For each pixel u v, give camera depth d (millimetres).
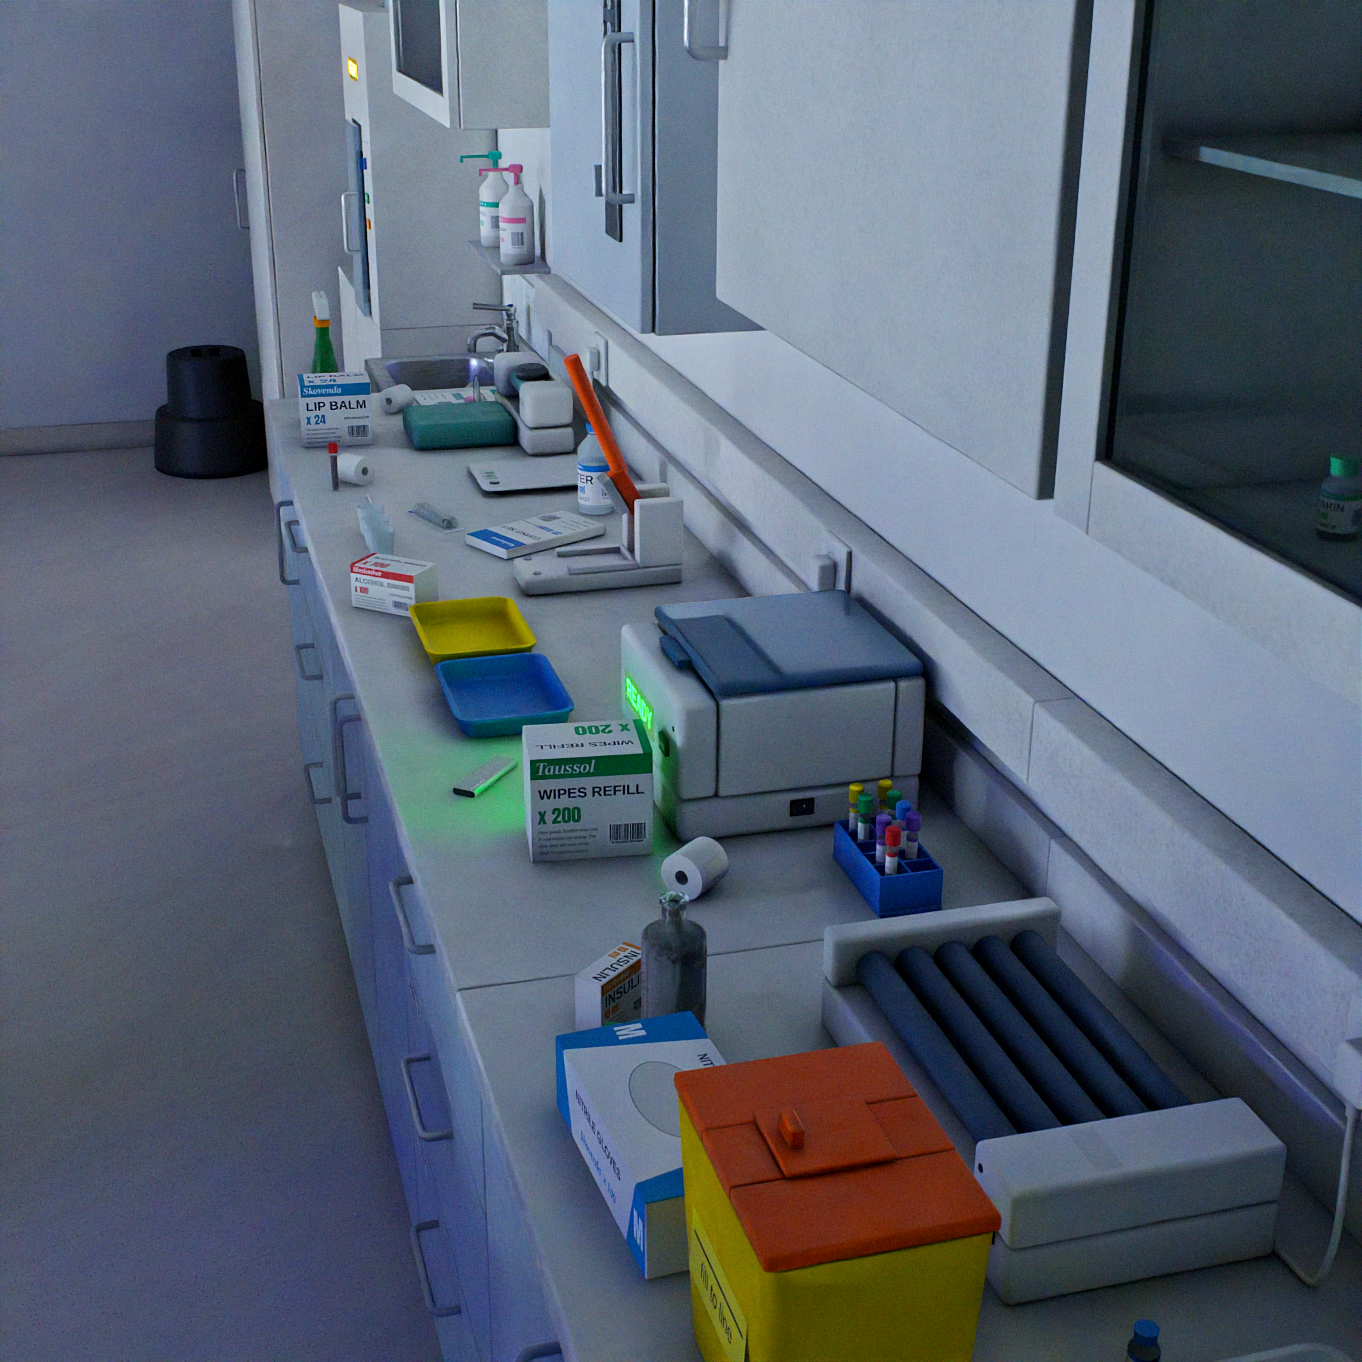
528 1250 1625
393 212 4480
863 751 2073
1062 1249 1367
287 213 5381
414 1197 2610
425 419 3567
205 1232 2848
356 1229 2856
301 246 5424
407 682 2485
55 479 6603
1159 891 1628
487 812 2128
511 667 2496
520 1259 1676
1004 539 1980
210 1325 2661
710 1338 1284
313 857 3977
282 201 5365
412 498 3263
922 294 1287
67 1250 2809
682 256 2260
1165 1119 1421
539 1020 1730
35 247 6660
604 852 2024
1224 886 1524
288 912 3758
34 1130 3085
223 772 4367
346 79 4723
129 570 5698
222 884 3865
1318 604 876
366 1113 3132
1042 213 1105
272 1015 3408
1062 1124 1473
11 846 4018
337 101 5308
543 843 2010
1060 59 1066
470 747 2293
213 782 4317
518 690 2453
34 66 6451
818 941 1865
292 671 4947
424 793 2173
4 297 6693
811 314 1506
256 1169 2991
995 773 2039
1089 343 1065
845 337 1437
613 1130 1456
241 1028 3368
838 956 1674
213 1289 2731
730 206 1683
